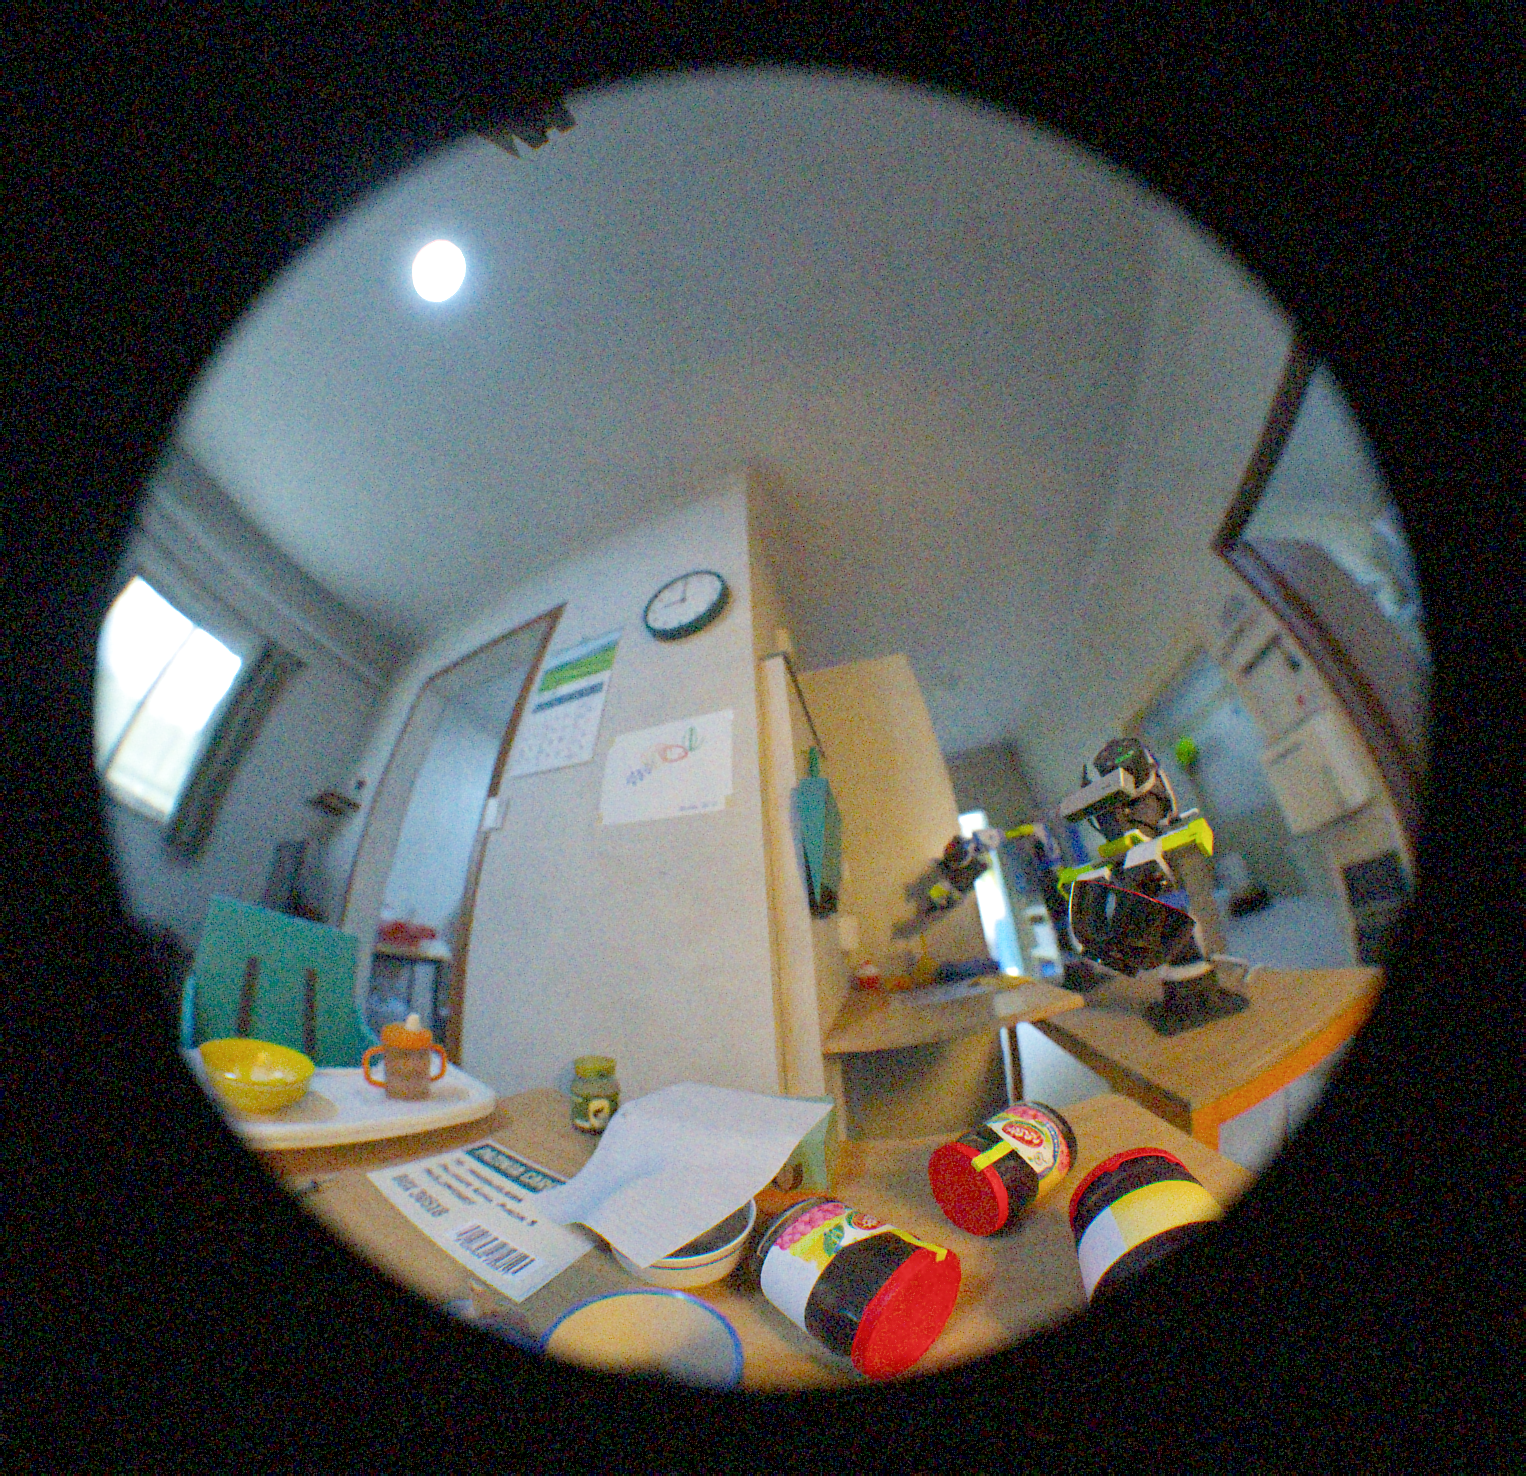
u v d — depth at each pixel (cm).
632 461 128.3
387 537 126.8
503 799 79.8
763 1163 19.4
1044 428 110.3
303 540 106.0
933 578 189.7
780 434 124.3
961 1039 73.8
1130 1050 26.8
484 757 273.9
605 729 81.4
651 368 96.9
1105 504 136.2
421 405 83.0
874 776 123.7
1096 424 101.9
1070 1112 20.9
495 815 77.3
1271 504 93.5
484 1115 23.3
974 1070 67.7
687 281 71.1
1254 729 181.3
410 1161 12.4
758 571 114.2
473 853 74.4
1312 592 50.4
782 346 93.8
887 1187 18.7
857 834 115.3
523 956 57.1
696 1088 34.6
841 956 79.1
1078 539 158.1
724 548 107.7
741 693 74.2
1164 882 20.8
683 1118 26.1
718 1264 9.0
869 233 56.6
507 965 56.9
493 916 63.9
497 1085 42.9
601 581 124.2
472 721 266.8
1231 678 90.8
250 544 85.1
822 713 143.1
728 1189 16.1
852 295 76.6
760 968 46.8
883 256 63.2
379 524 119.3
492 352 76.7
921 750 123.0
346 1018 31.4
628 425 114.8
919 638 231.8
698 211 50.1
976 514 153.5
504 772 86.3
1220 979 29.2
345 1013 31.8
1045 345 79.4
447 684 147.6
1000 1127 16.5
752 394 109.5
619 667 91.8
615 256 59.4
